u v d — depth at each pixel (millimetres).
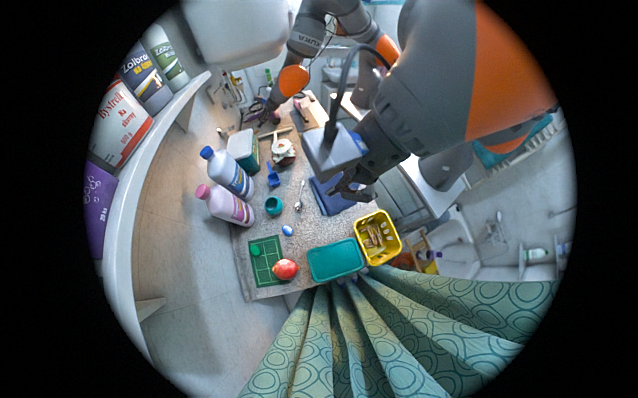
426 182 533
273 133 631
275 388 65
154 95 79
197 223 260
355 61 1352
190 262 192
